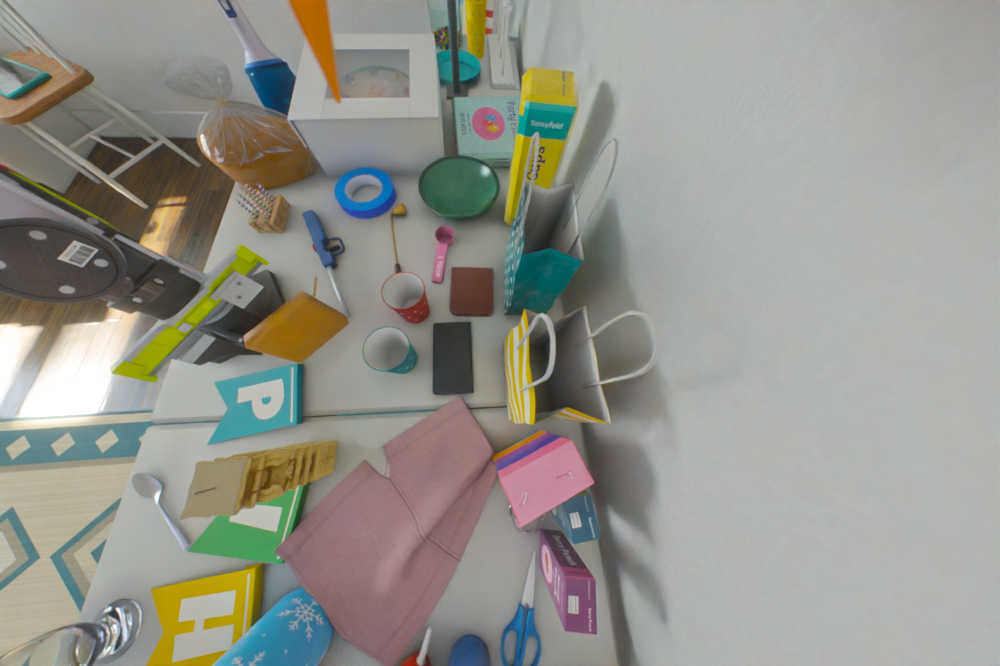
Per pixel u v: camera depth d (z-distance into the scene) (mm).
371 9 1140
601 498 427
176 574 352
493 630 347
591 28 407
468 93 715
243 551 355
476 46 867
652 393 294
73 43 1195
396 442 415
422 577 360
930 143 112
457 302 494
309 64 525
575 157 485
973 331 104
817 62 147
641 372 196
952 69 106
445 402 442
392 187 562
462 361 453
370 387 444
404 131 514
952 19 106
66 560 910
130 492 380
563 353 378
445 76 832
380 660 331
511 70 860
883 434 127
